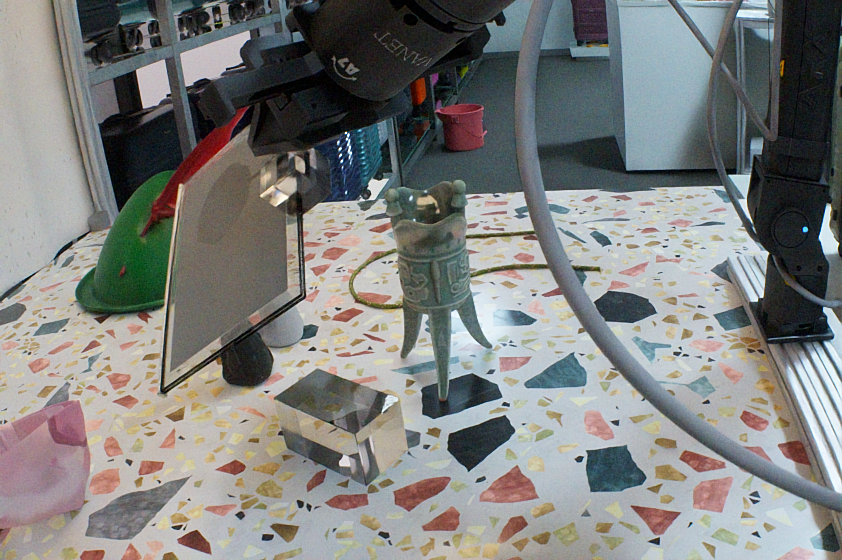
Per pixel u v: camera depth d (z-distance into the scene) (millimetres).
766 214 520
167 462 543
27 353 744
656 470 472
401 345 681
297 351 692
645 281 740
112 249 839
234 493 503
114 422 601
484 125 5178
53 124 1043
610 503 450
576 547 418
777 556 373
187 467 535
